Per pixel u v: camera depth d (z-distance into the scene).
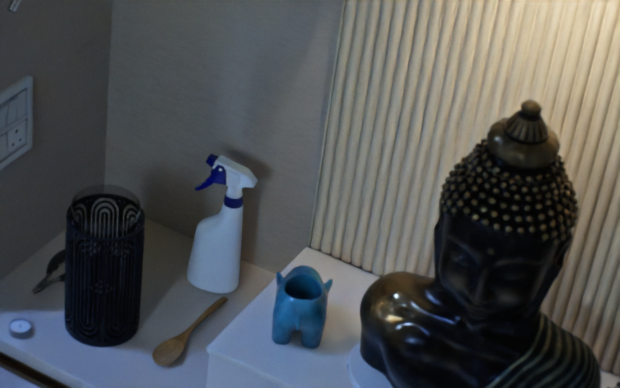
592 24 2.032
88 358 2.350
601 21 2.027
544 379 2.053
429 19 2.175
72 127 2.525
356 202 2.406
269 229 2.554
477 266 1.942
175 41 2.459
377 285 2.183
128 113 2.594
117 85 2.575
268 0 2.319
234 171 2.399
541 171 1.911
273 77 2.389
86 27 2.441
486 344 2.071
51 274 2.516
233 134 2.492
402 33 2.211
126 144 2.634
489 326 2.075
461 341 2.095
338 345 2.290
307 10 2.290
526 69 2.123
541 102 2.143
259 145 2.474
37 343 2.365
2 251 2.461
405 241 2.392
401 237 2.402
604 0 2.006
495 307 1.973
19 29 2.256
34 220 2.523
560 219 1.920
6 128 2.313
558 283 2.278
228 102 2.463
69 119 2.505
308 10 2.289
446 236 1.980
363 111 2.317
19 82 2.304
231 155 2.517
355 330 2.327
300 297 2.303
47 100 2.414
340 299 2.391
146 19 2.468
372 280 2.444
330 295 2.397
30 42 2.299
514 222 1.899
